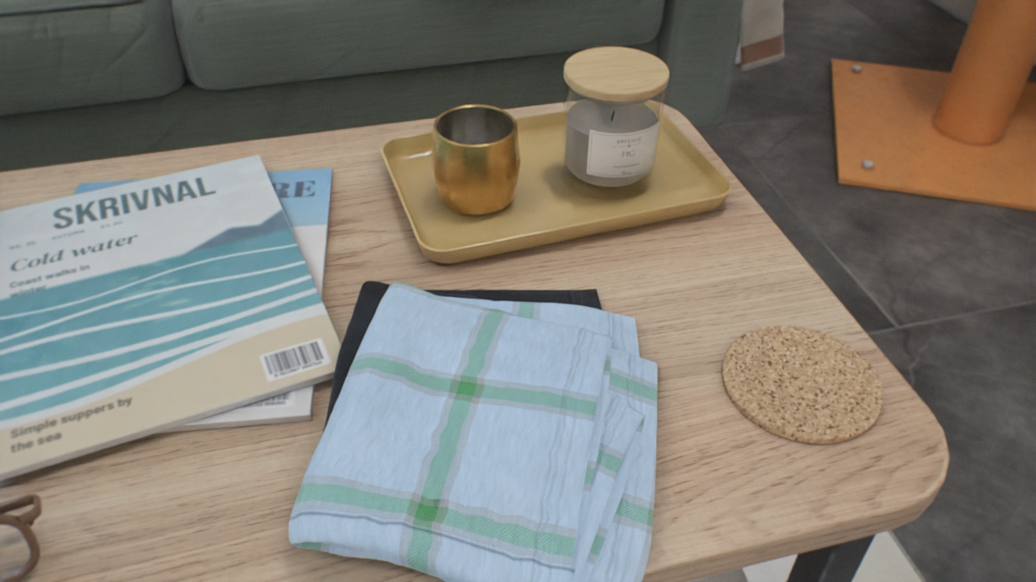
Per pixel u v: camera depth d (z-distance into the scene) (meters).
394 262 0.629
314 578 0.431
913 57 1.887
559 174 0.717
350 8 1.065
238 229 0.639
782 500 0.470
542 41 1.161
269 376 0.523
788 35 1.970
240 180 0.690
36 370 0.525
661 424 0.511
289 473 0.481
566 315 0.561
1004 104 1.517
